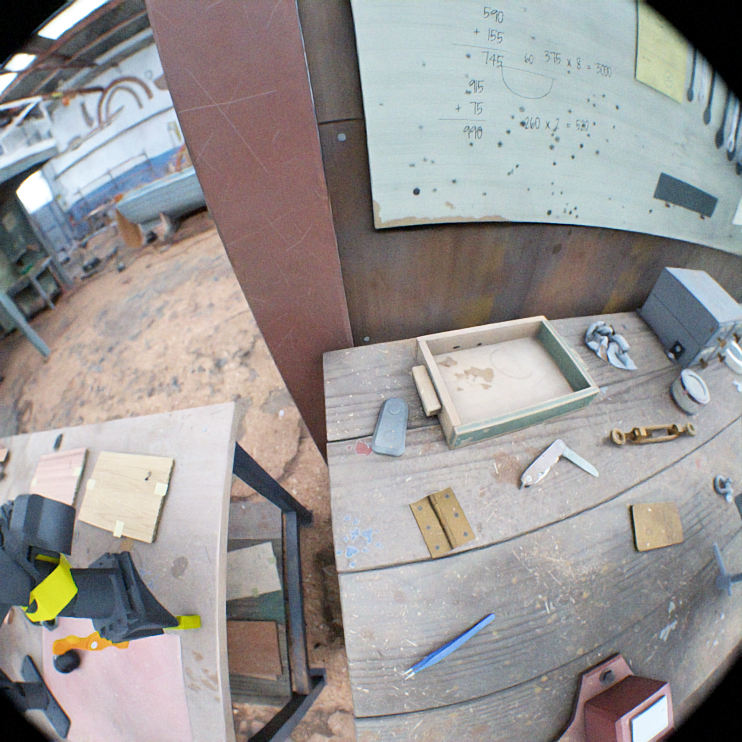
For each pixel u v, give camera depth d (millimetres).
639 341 457
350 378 483
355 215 374
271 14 141
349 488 368
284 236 357
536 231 404
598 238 408
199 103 204
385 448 379
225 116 224
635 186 295
